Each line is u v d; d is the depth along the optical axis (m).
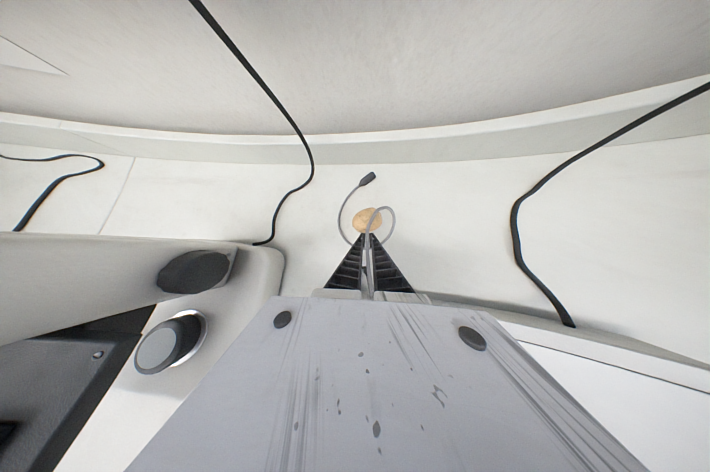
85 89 0.276
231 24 0.166
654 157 0.226
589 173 0.230
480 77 0.183
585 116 0.191
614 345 0.160
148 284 0.155
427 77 0.182
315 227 0.279
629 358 0.156
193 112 0.270
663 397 0.151
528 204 0.232
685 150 0.224
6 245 0.112
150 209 0.346
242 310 0.213
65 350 0.128
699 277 0.201
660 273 0.204
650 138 0.224
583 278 0.209
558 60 0.176
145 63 0.217
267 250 0.240
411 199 0.260
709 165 0.219
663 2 0.156
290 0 0.147
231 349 0.050
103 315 0.141
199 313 0.220
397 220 0.257
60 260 0.122
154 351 0.200
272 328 0.055
